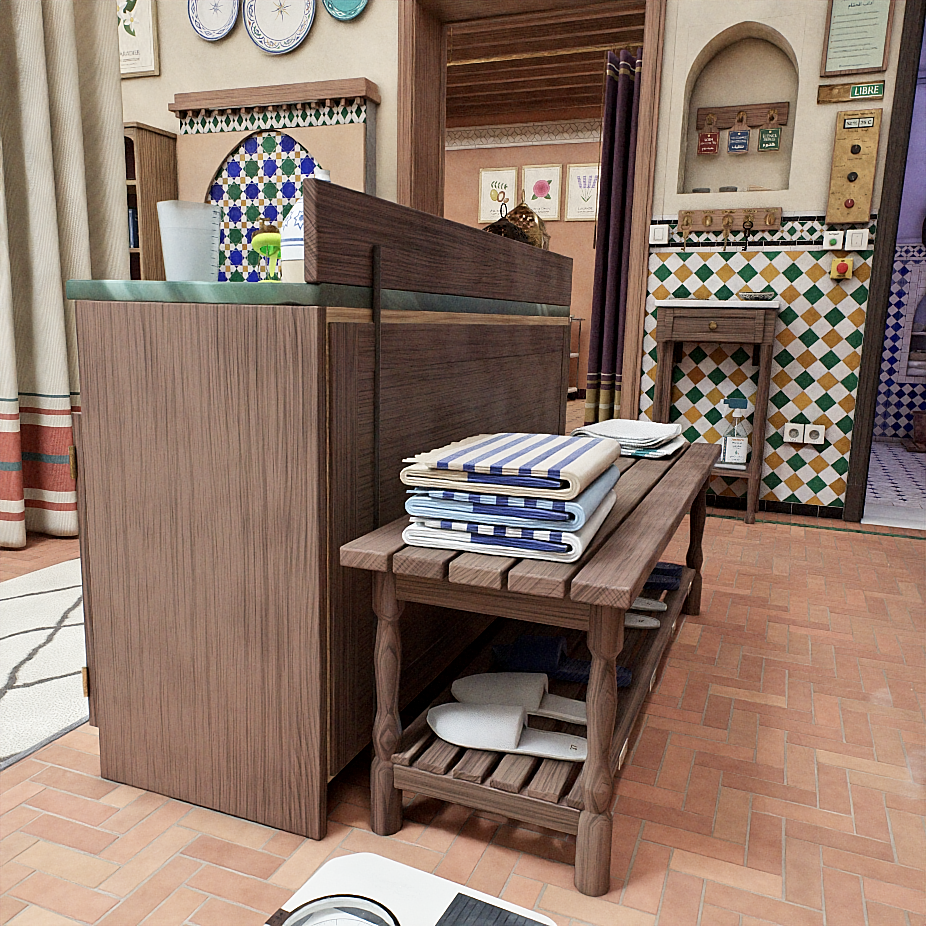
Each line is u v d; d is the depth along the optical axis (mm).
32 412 2656
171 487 1194
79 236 2634
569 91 7532
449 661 1594
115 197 2784
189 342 1141
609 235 4770
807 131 3111
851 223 3077
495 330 1670
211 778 1253
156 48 4112
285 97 3741
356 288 1145
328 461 1116
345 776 1360
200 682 1231
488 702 1325
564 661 1497
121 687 1294
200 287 1120
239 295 1099
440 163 3954
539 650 1460
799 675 1803
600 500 1150
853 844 1224
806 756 1467
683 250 3291
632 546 1139
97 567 1274
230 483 1153
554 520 1050
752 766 1427
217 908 1058
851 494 3227
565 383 2227
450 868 1142
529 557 1062
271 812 1218
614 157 4677
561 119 7786
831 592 2375
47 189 2504
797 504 3328
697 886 1121
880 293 3086
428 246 1352
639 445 1878
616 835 1225
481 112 8016
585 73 6877
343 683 1197
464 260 1502
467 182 8226
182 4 4039
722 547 2820
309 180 1032
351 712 1229
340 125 3690
